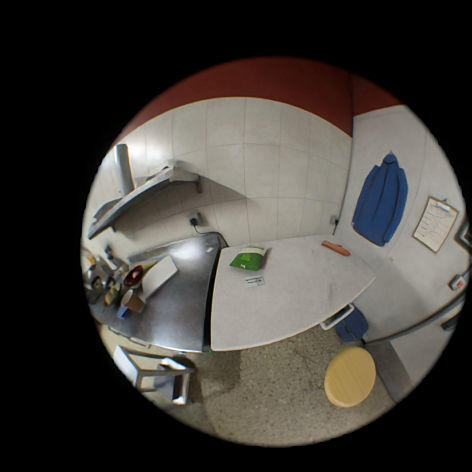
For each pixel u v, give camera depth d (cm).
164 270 38.8
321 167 58.2
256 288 42.1
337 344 66.2
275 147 42.8
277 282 45.3
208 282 40.7
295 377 43.9
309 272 50.7
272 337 25.3
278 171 54.6
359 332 55.4
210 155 34.2
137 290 21.8
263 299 37.8
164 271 38.2
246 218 69.6
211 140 27.9
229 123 24.0
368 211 55.1
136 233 31.7
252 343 23.1
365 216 59.3
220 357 54.4
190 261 51.4
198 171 37.3
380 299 53.9
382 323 45.4
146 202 27.8
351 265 54.6
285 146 43.5
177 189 37.2
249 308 34.0
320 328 86.0
